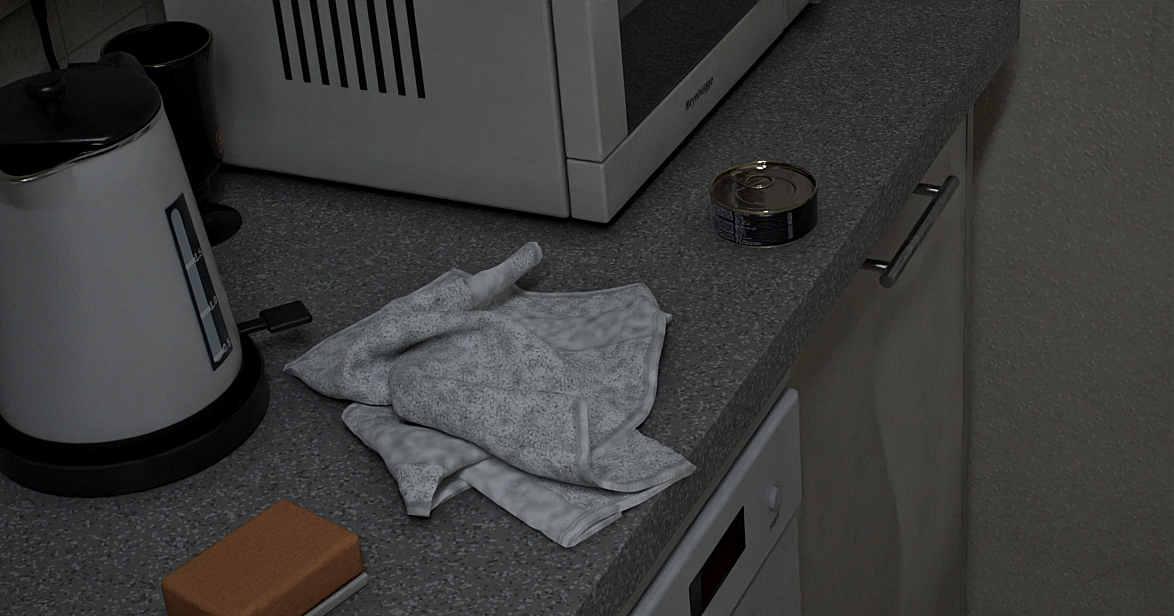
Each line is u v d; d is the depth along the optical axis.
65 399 1.251
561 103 1.450
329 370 1.331
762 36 1.701
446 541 1.208
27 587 1.200
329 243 1.523
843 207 1.510
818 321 1.445
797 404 1.446
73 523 1.251
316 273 1.487
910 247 1.616
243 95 1.572
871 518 1.793
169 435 1.276
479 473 1.244
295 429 1.319
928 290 1.840
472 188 1.521
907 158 1.576
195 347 1.273
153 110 1.227
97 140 1.196
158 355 1.254
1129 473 2.160
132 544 1.228
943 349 1.919
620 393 1.317
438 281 1.456
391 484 1.260
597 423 1.276
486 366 1.295
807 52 1.741
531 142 1.477
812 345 1.571
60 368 1.242
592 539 1.199
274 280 1.483
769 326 1.380
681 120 1.576
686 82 1.573
